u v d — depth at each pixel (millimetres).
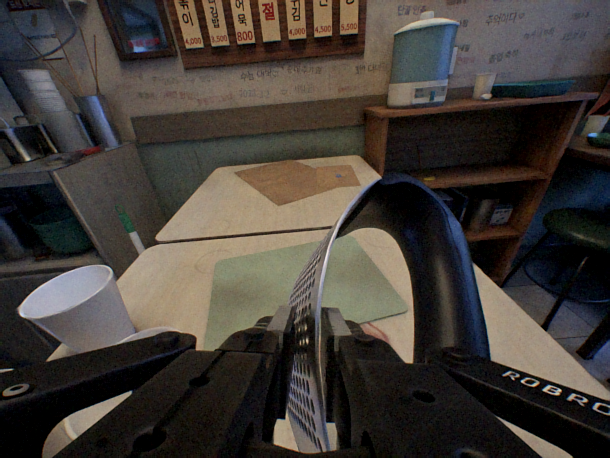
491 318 303
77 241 826
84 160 745
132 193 947
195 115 942
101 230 784
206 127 966
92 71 803
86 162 751
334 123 979
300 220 565
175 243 520
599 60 917
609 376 867
